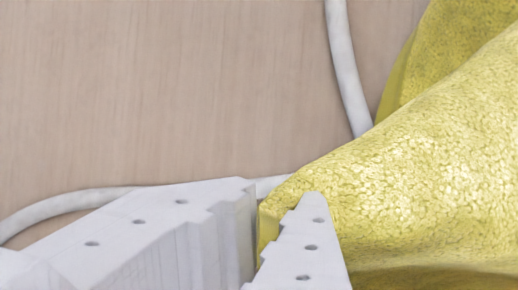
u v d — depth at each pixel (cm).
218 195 19.6
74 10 43.4
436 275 26.0
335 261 17.3
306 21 38.7
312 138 38.5
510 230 22.4
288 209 19.4
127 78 42.2
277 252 17.6
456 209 21.5
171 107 41.3
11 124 44.9
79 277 16.7
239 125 39.9
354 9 37.8
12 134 44.8
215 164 40.4
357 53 37.8
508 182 22.3
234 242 19.6
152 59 41.7
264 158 39.4
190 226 18.6
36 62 44.3
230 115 40.1
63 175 43.6
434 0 34.6
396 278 24.8
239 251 19.7
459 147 21.8
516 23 26.0
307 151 38.6
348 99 37.2
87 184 43.1
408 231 21.0
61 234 18.1
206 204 19.2
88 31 43.1
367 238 20.7
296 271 17.0
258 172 39.5
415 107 22.4
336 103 38.1
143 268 17.7
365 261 21.8
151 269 17.9
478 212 21.8
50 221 43.9
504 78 23.6
